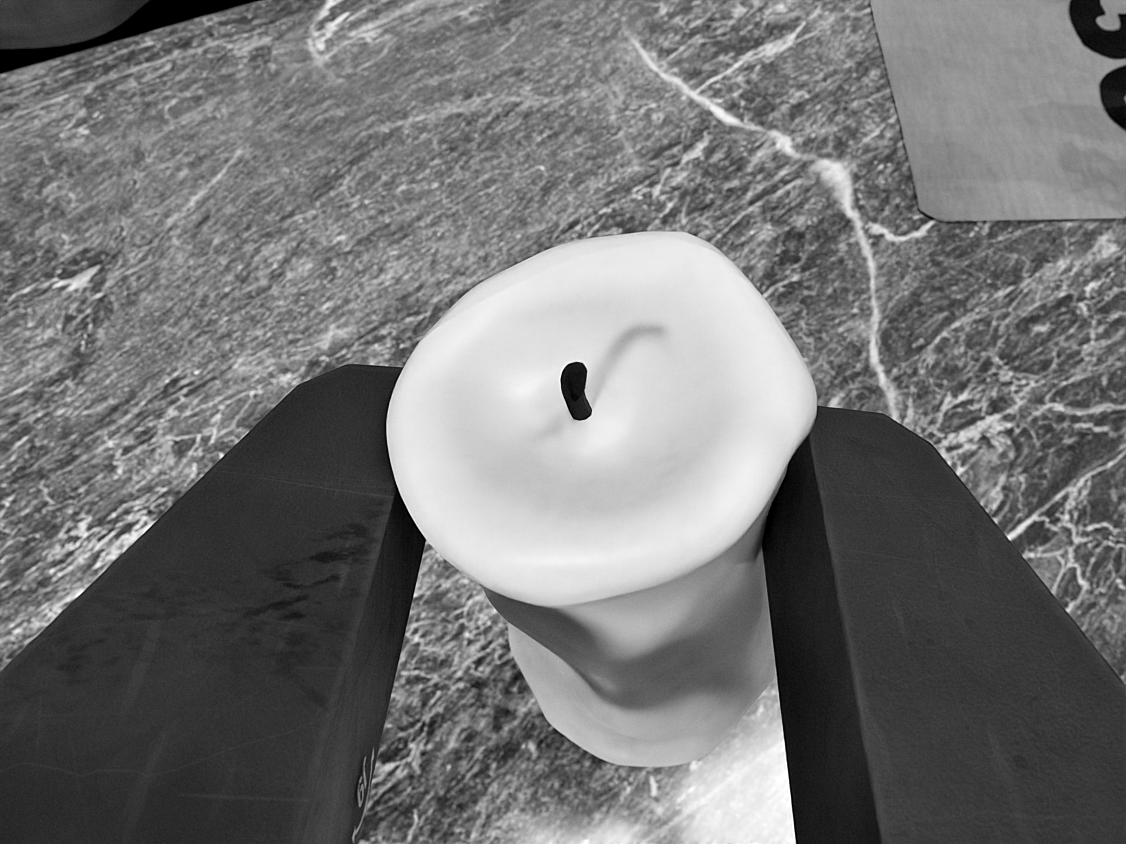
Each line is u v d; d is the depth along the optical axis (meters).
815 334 0.313
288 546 0.097
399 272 0.326
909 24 0.374
